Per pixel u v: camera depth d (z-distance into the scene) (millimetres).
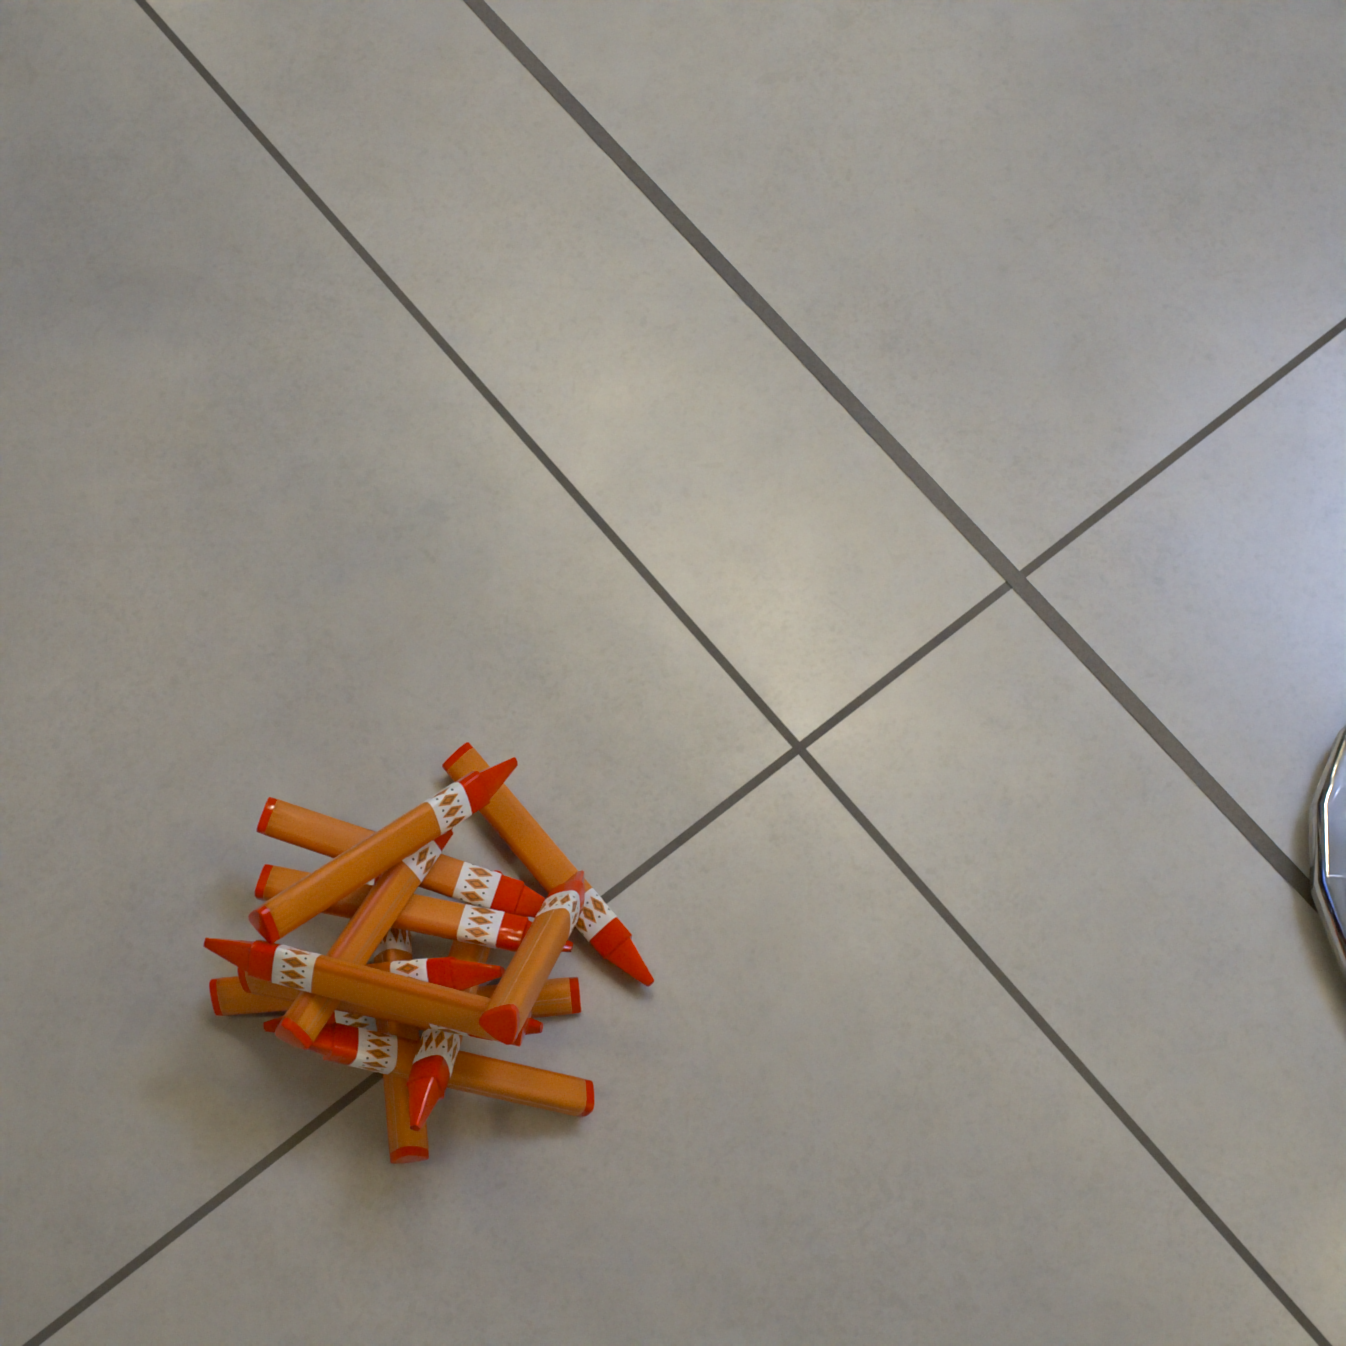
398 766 866
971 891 853
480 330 929
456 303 933
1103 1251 809
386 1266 804
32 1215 808
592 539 898
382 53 972
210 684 876
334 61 971
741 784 865
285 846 854
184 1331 795
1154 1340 799
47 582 889
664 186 952
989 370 926
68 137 956
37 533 896
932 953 844
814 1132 822
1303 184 957
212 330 927
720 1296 802
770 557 897
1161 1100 827
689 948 844
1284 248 947
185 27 975
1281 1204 816
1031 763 870
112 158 953
